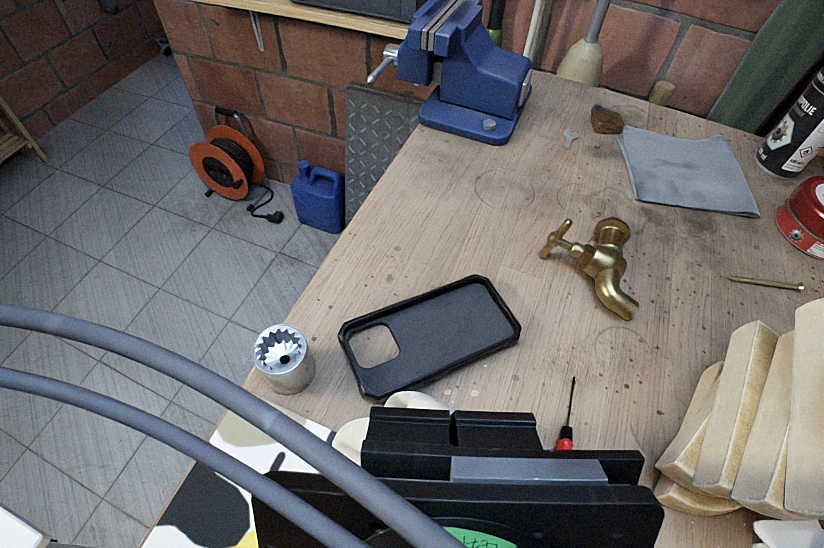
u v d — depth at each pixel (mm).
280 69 1342
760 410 273
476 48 534
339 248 456
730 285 444
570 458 113
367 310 414
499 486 103
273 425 75
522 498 99
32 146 1775
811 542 287
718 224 497
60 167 1845
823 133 489
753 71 747
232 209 1710
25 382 70
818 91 471
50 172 1825
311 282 431
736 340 323
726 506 295
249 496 313
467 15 517
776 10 686
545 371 383
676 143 579
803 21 647
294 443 73
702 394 354
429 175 525
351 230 471
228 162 1530
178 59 1472
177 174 1825
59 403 1230
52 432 1178
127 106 2125
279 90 1414
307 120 1473
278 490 67
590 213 498
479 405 364
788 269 461
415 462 115
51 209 1694
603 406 365
